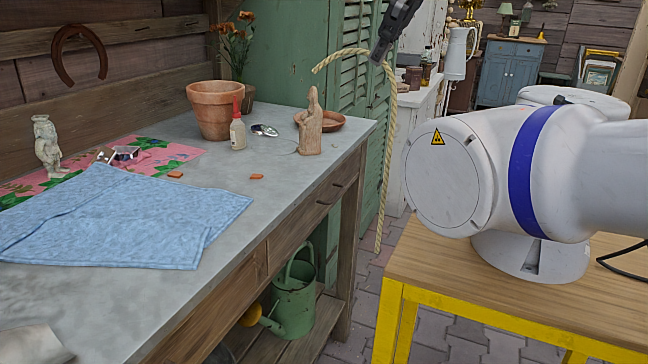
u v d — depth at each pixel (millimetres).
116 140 980
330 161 916
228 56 1296
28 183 761
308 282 1363
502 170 439
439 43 2871
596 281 656
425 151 524
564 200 400
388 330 715
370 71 1593
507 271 667
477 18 4591
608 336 552
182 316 498
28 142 799
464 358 1507
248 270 687
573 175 392
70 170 819
